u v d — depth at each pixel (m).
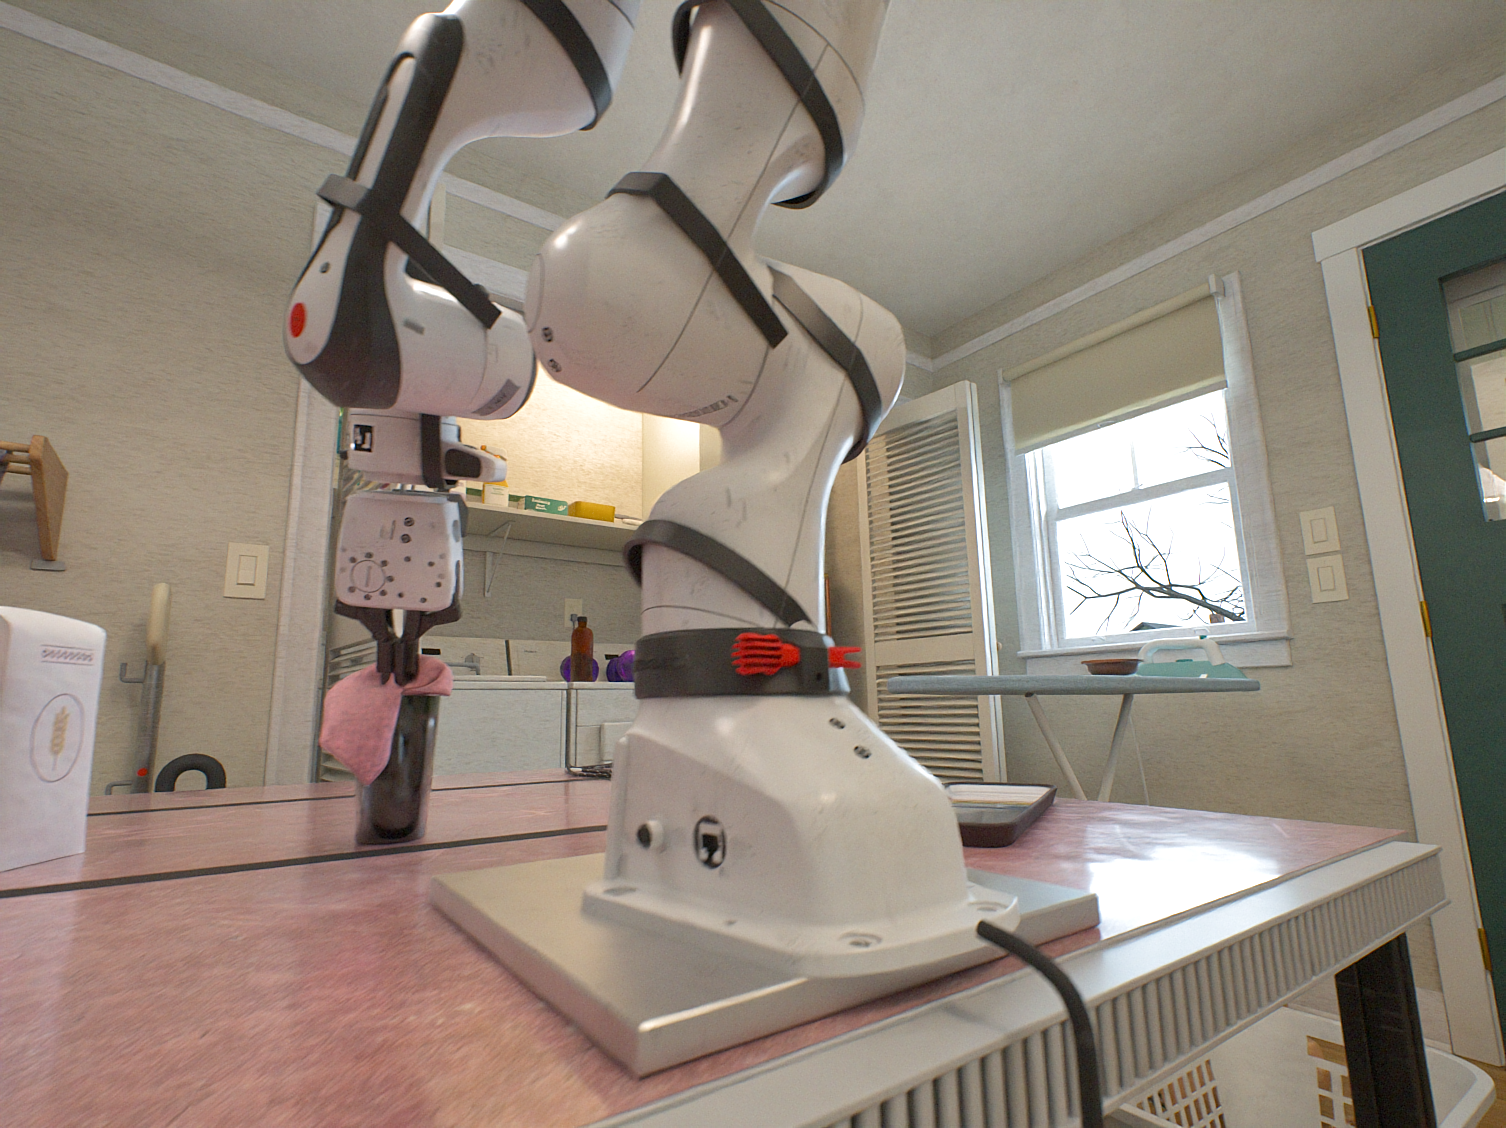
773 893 0.310
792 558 0.404
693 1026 0.241
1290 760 2.027
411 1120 0.209
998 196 2.349
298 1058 0.247
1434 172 1.879
